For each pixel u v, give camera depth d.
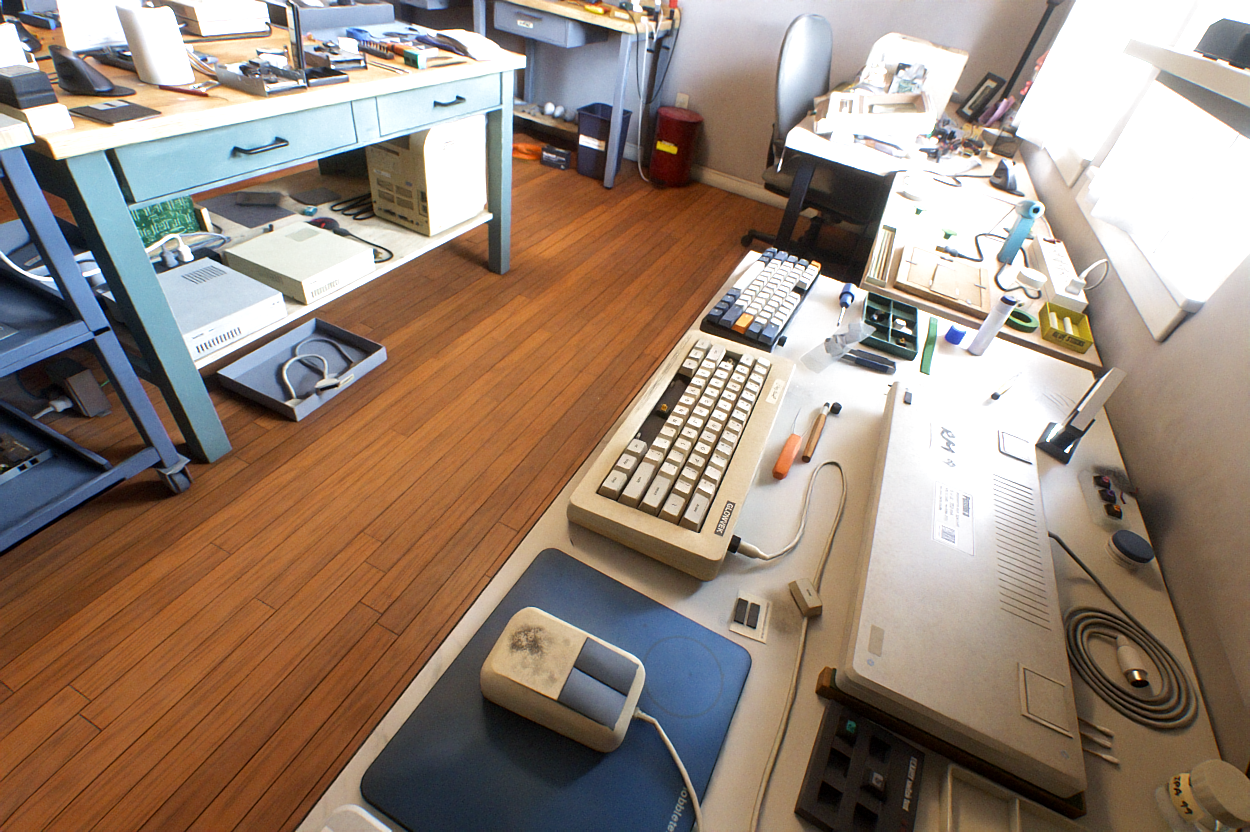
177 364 1.203
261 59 1.206
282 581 1.187
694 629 0.449
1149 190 0.827
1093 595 0.549
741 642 0.452
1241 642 0.511
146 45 1.049
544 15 2.750
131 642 1.051
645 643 0.433
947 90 2.094
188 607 1.115
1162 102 0.848
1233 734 0.482
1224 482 0.606
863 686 0.401
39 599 1.078
